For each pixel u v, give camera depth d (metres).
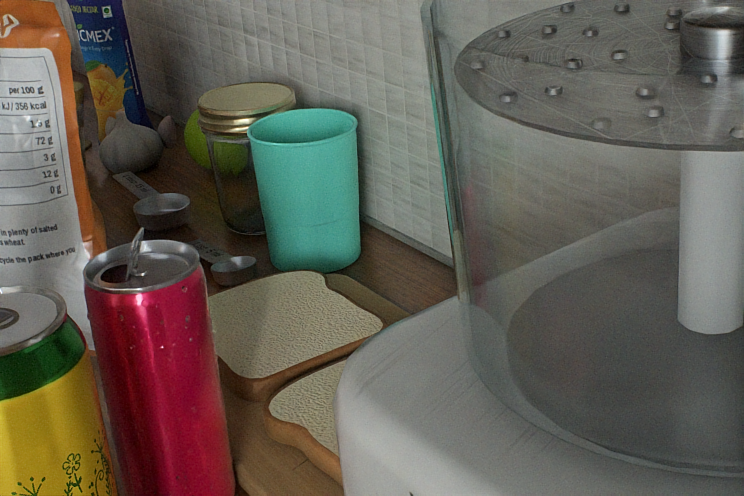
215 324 0.664
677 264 0.434
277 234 0.771
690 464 0.328
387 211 0.828
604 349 0.384
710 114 0.292
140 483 0.520
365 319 0.656
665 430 0.340
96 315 0.489
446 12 0.697
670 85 0.316
